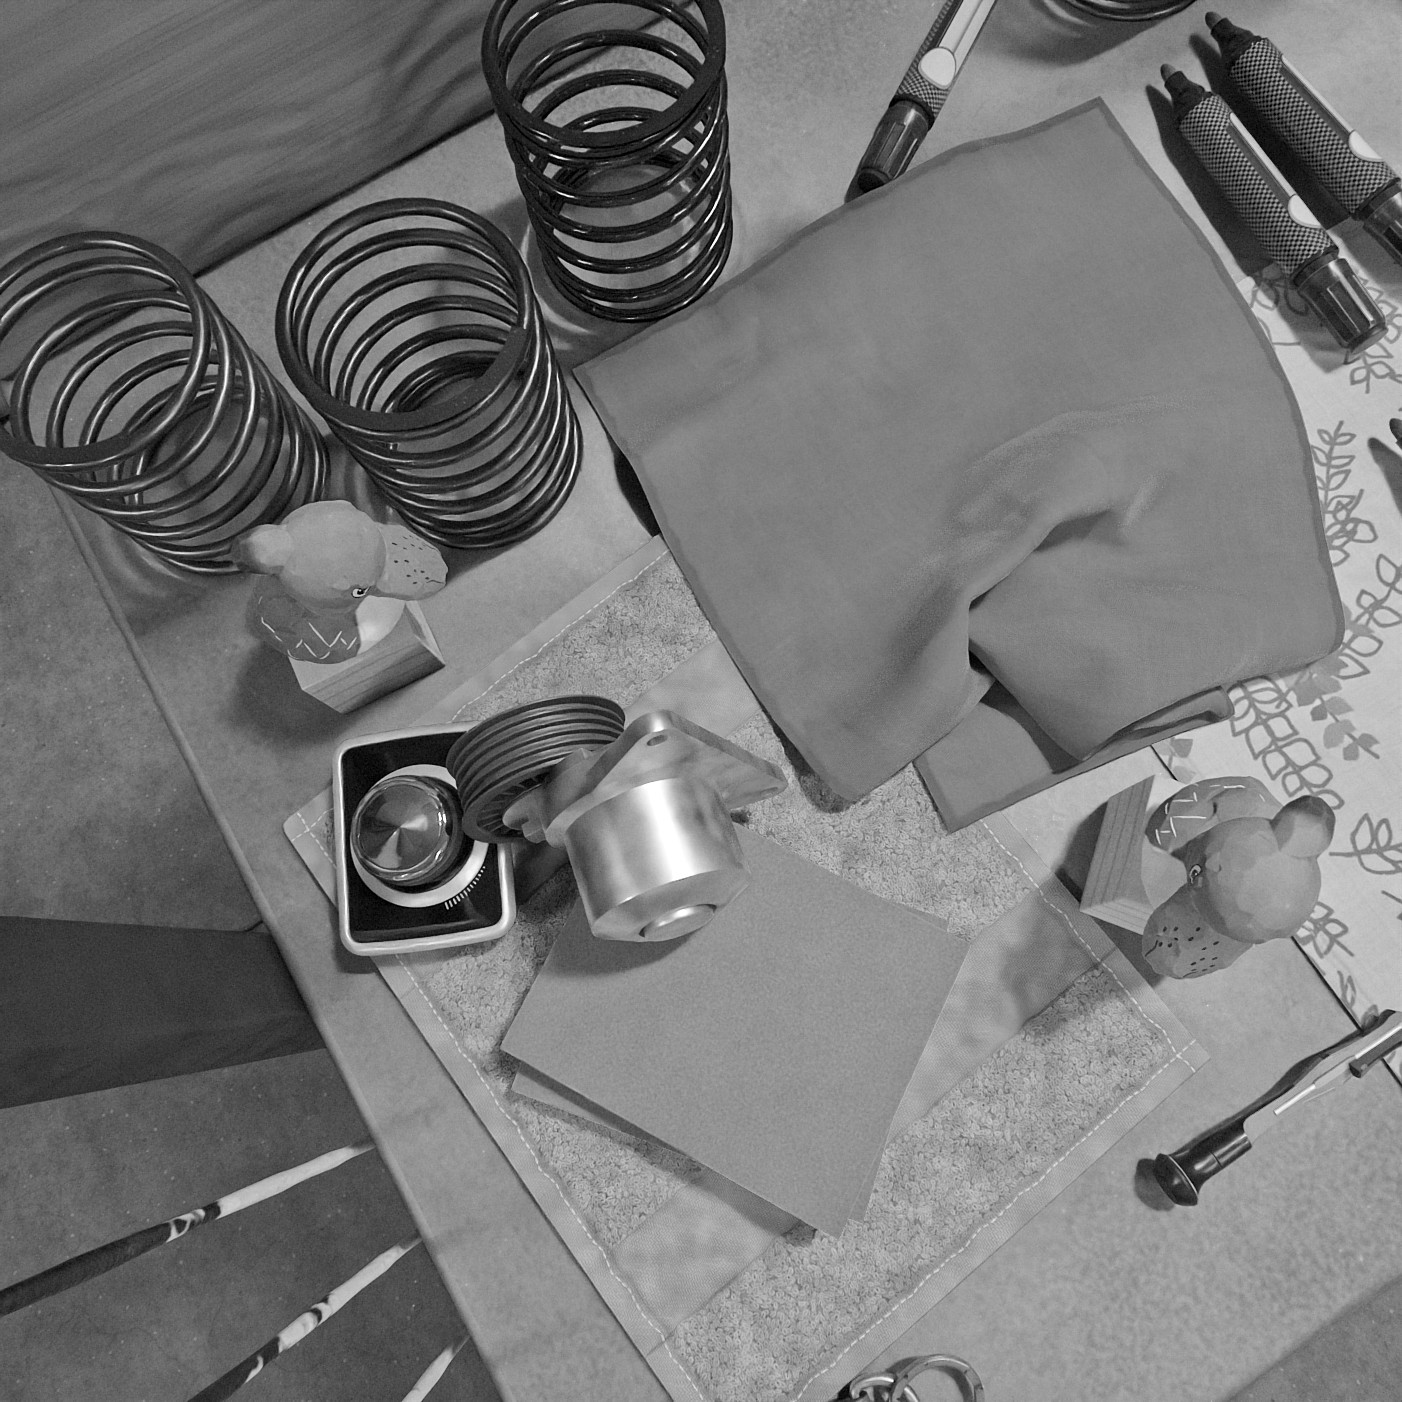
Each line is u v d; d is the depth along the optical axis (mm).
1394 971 390
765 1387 366
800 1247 375
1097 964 392
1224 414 430
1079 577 410
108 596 446
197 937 362
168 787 1353
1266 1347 367
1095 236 459
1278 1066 386
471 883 390
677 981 372
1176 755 411
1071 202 465
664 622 428
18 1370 1210
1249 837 302
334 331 386
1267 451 433
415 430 347
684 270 444
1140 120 475
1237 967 394
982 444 440
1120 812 388
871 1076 362
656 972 373
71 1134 1264
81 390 468
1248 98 467
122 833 1342
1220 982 393
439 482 385
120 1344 1212
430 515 427
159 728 1371
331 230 359
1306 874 298
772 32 494
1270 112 459
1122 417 419
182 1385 1200
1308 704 413
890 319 456
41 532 1439
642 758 319
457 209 359
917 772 410
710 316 460
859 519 434
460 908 388
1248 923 300
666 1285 374
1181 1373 366
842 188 474
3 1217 1247
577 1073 366
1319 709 412
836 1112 360
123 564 449
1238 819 312
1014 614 399
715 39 369
